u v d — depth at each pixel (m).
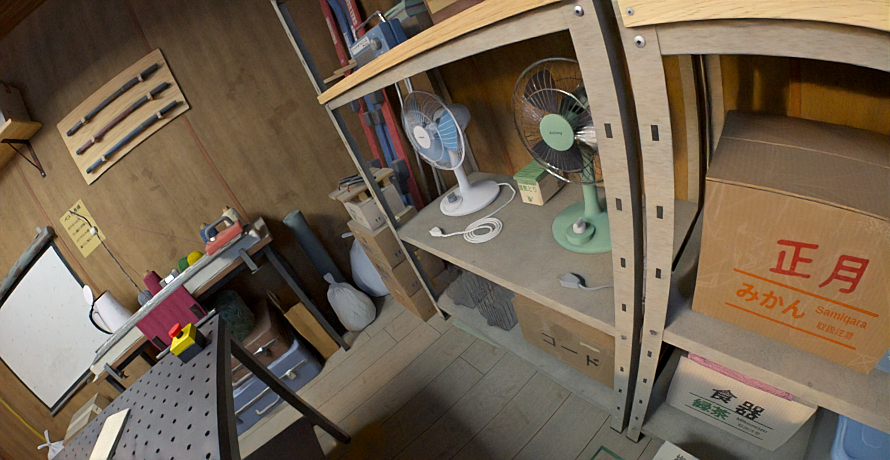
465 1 0.567
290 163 1.569
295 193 1.621
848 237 0.155
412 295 1.387
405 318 1.540
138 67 0.993
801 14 0.091
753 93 0.404
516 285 0.717
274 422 1.264
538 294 0.664
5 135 0.529
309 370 1.403
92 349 1.080
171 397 0.520
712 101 0.482
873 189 0.130
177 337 0.610
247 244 1.119
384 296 1.758
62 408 0.949
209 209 1.382
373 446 1.017
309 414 0.942
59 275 0.937
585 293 0.608
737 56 0.390
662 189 0.303
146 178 1.165
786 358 0.260
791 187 0.209
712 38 0.172
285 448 0.865
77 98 0.849
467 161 1.327
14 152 0.665
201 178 1.327
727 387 0.443
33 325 0.840
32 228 0.813
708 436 0.509
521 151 1.087
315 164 1.646
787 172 0.226
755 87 0.393
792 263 0.231
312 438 0.871
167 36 1.039
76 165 0.926
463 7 0.582
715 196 0.296
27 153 0.731
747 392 0.401
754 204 0.253
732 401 0.442
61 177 0.885
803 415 0.287
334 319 1.764
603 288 0.596
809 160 0.215
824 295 0.199
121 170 1.079
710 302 0.371
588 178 0.661
